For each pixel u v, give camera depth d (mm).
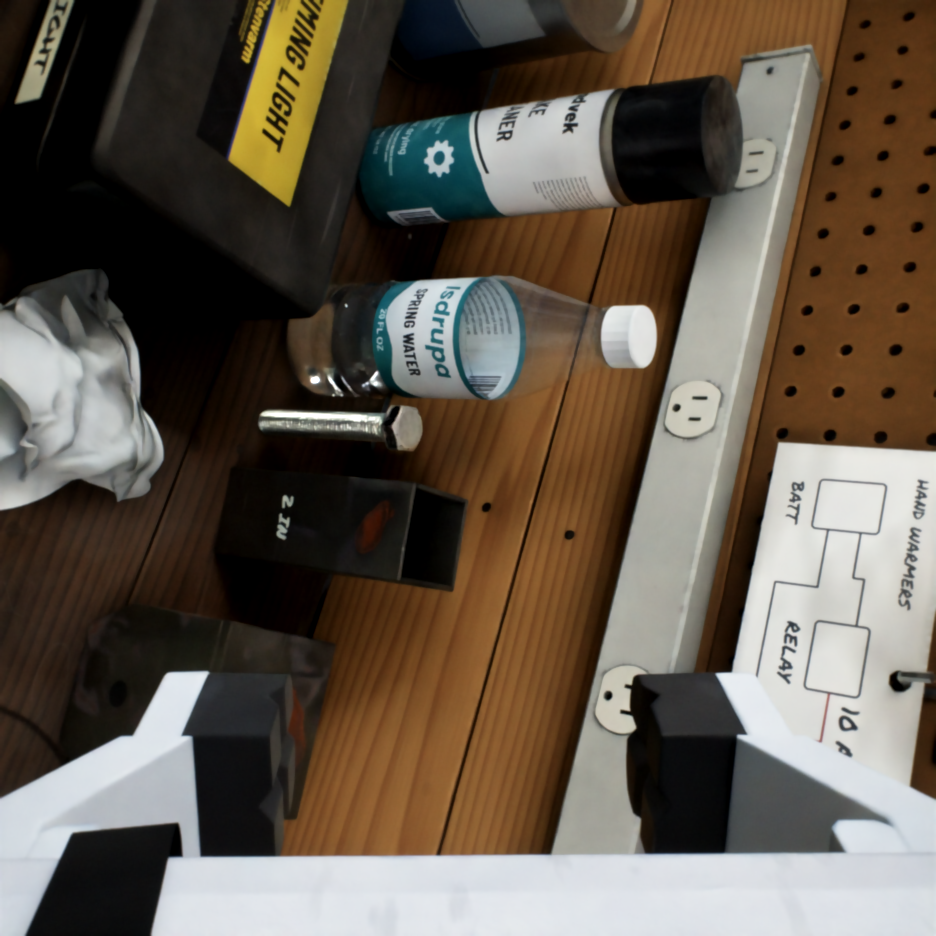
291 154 512
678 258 644
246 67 485
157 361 558
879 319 559
